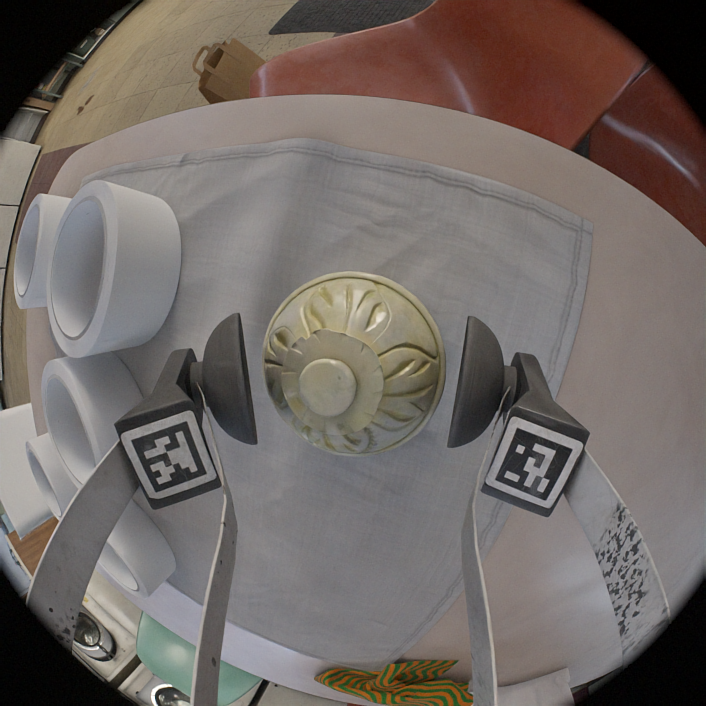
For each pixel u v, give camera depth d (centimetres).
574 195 11.0
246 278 13.8
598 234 11.1
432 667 16.8
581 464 5.1
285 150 12.7
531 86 23.2
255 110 13.4
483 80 30.9
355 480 15.0
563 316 12.0
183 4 78.7
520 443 5.9
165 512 18.1
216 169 14.2
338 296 9.4
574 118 17.8
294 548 16.6
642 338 11.1
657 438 11.4
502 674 16.0
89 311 15.4
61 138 114.2
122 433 5.0
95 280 16.3
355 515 15.3
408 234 12.9
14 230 143.3
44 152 122.8
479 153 11.8
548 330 12.3
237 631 20.7
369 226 13.2
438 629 15.9
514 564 14.1
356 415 8.8
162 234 13.6
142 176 15.3
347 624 17.2
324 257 13.7
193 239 15.0
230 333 7.8
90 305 15.6
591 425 12.4
